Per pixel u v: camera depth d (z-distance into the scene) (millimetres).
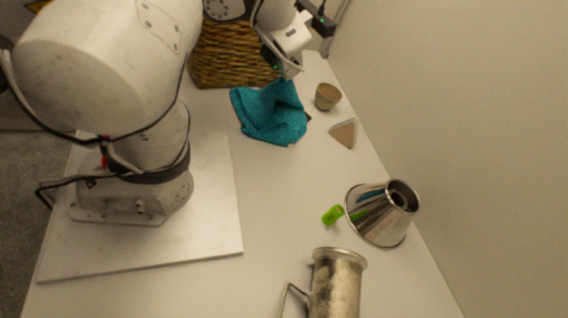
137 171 345
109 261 414
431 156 666
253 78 812
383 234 604
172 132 332
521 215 490
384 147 821
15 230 1027
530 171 477
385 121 817
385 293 558
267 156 683
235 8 407
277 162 682
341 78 1041
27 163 1191
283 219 585
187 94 723
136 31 198
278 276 504
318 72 1049
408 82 734
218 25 613
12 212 1059
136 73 194
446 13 628
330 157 763
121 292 408
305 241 570
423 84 688
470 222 577
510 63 506
